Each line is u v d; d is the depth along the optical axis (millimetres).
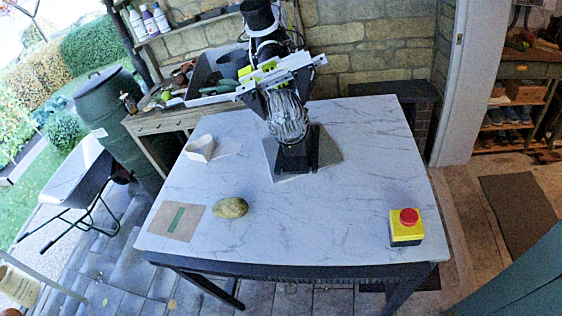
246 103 450
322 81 1591
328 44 1415
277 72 450
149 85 1676
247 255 564
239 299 1288
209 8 1320
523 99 1189
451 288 1037
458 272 1082
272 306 1226
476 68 1070
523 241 1039
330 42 1395
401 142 712
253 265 544
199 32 1444
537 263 402
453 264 1124
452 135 1407
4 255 895
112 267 1593
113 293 1423
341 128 823
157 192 1944
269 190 698
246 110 1047
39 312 1021
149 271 1524
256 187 717
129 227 1869
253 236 599
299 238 568
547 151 1332
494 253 1075
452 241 1214
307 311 1166
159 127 1334
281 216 626
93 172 1658
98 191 1743
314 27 1347
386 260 477
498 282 567
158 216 713
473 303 700
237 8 1182
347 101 931
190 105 1205
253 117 994
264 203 668
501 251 1066
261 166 777
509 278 512
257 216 642
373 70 1487
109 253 1699
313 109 940
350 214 583
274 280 545
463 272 1069
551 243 365
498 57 992
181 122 1284
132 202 2091
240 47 1355
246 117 1006
